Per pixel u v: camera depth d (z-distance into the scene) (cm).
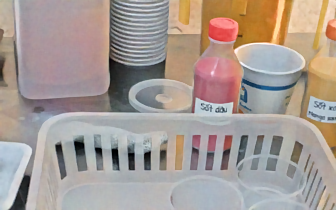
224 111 76.0
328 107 78.4
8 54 98.9
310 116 80.0
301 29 131.7
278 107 83.6
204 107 75.9
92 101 88.1
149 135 77.1
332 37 75.6
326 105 78.3
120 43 97.9
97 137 77.0
